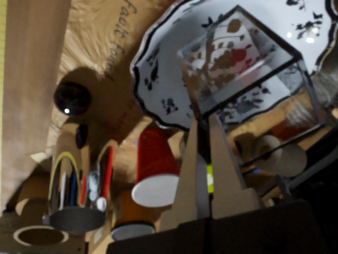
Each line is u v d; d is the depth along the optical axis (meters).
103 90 0.315
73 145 0.307
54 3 0.233
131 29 0.264
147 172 0.302
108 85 0.310
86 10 0.243
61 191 0.266
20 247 0.431
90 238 0.615
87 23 0.252
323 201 1.097
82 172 0.282
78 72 0.290
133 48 0.280
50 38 0.257
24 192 0.396
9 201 0.458
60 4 0.235
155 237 0.077
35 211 0.373
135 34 0.269
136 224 0.429
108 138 0.343
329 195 1.155
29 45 0.258
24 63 0.271
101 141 0.327
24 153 0.373
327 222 1.031
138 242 0.080
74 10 0.241
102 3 0.240
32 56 0.267
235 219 0.065
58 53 0.270
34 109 0.318
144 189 0.347
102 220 0.303
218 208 0.086
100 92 0.316
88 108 0.315
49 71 0.284
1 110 0.310
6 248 0.418
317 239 0.051
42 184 0.400
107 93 0.319
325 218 1.035
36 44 0.259
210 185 0.366
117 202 0.479
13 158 0.377
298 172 0.425
